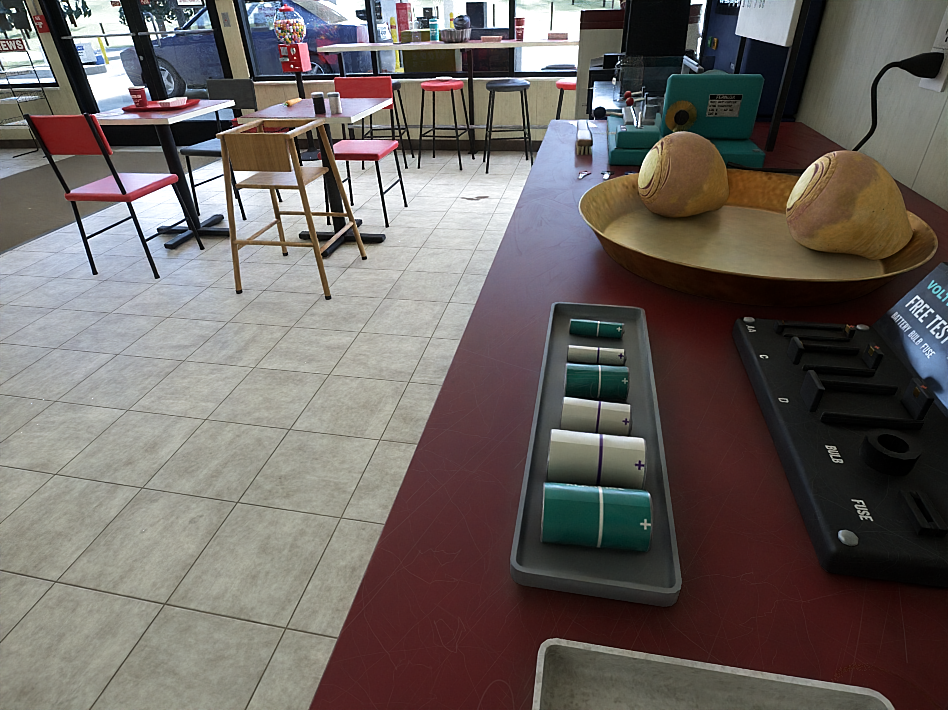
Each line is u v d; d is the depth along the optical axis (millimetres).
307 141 5337
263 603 1256
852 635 264
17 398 1970
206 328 2368
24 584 1312
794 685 229
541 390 415
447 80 4298
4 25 5349
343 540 1401
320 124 2487
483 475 364
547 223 772
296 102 2898
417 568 305
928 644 259
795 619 272
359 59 8102
